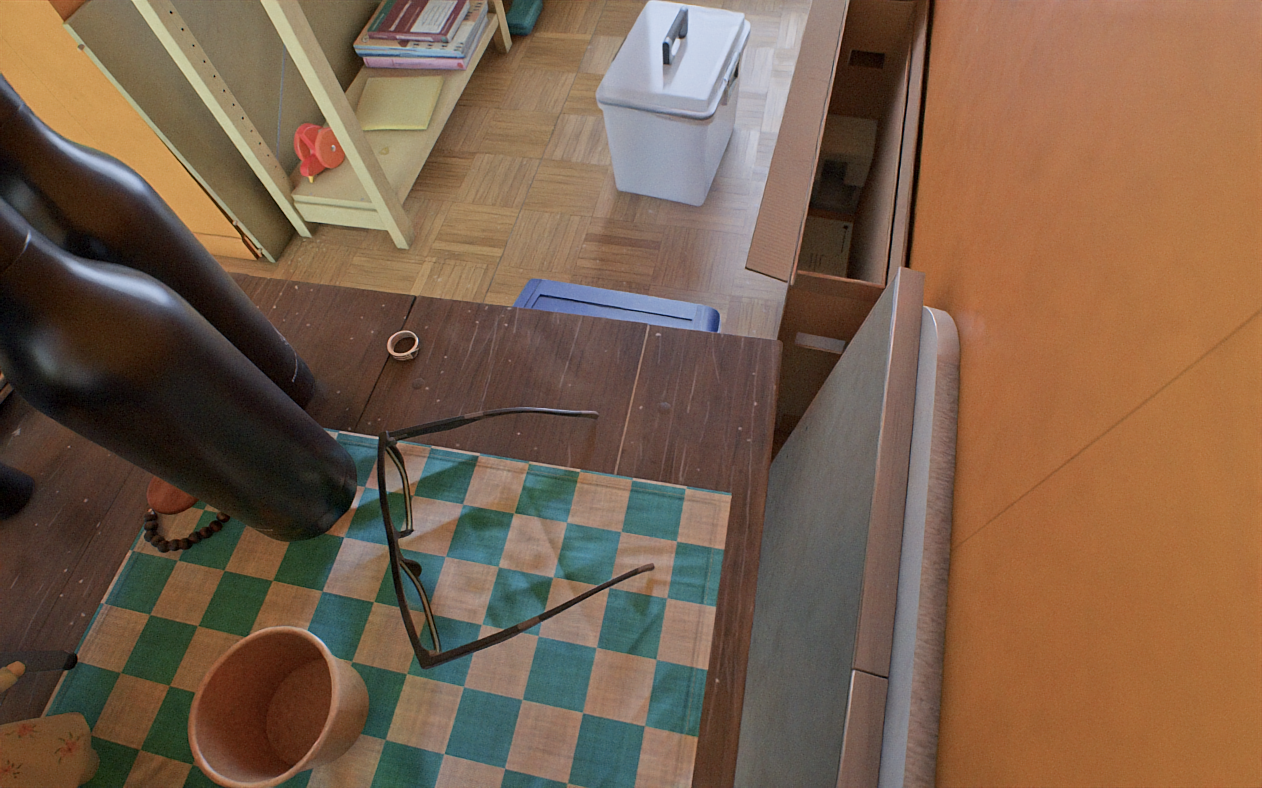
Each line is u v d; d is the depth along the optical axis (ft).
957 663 1.268
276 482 1.117
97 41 3.590
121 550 1.357
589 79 5.974
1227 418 0.671
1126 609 0.775
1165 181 0.883
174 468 0.969
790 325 3.178
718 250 4.878
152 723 1.183
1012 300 1.395
